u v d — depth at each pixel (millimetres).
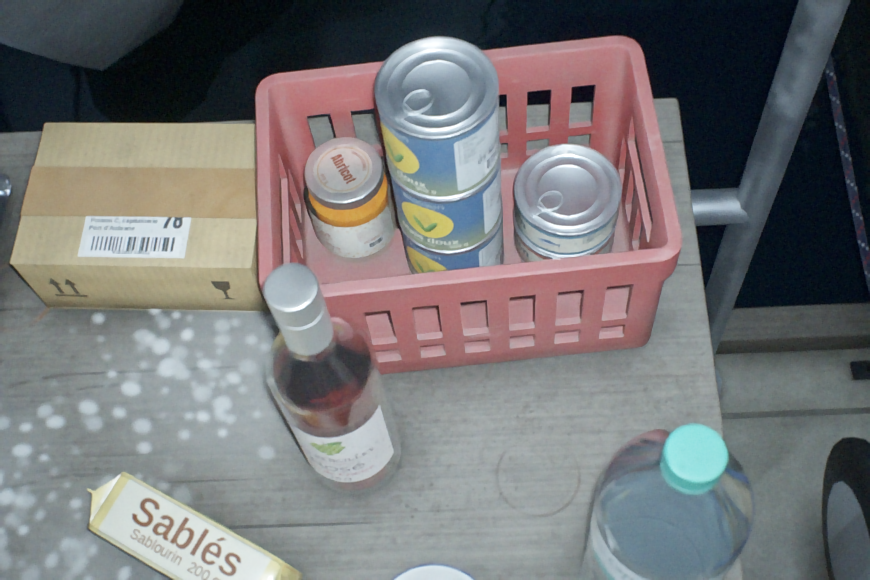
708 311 1538
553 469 914
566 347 940
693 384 939
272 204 848
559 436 926
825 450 1743
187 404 961
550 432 928
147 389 970
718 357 1823
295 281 667
